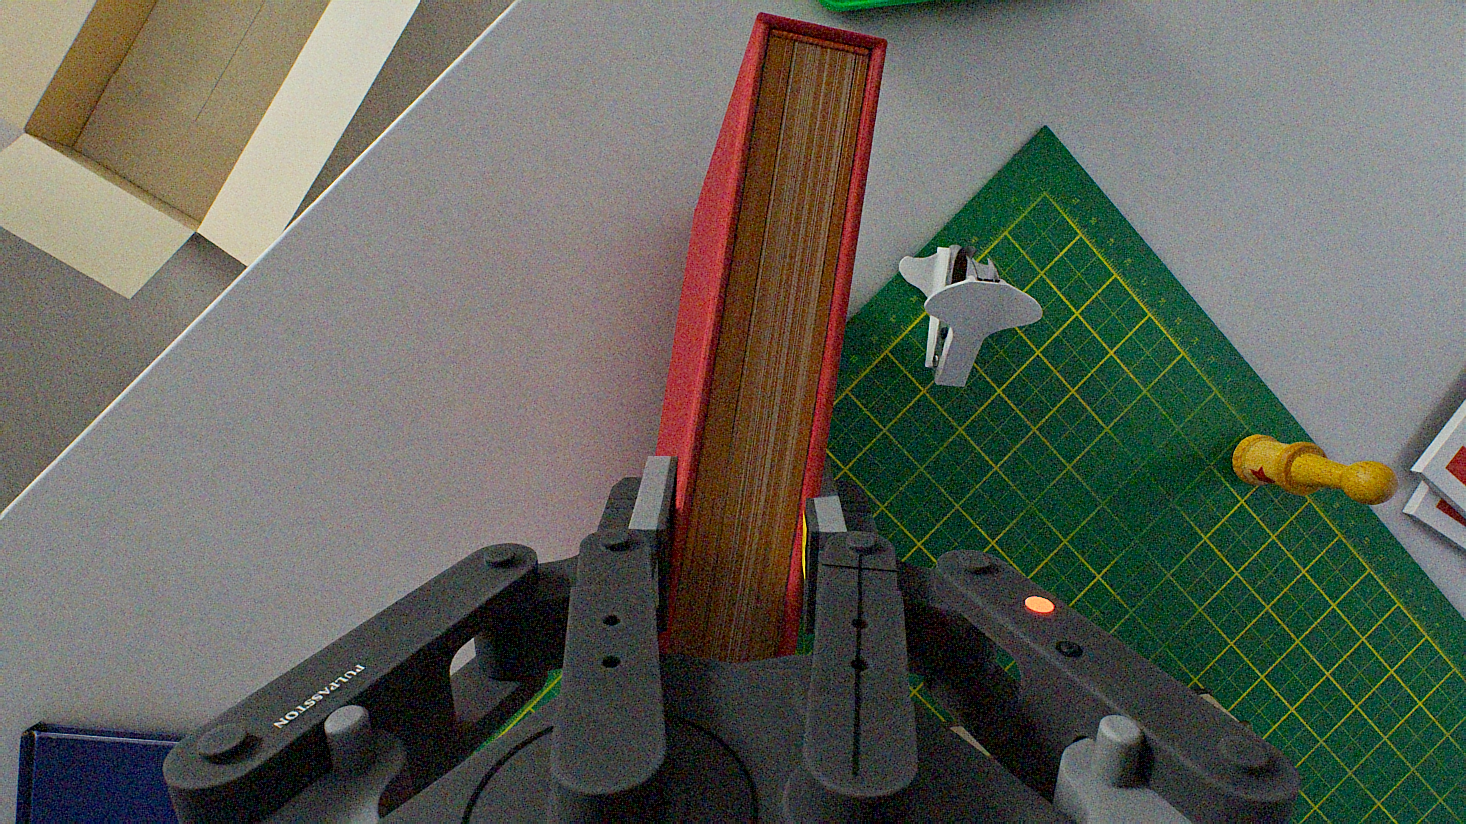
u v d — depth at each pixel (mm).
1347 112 387
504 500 364
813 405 163
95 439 342
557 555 369
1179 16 373
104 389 1313
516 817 88
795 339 162
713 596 165
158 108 1269
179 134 1277
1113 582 398
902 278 370
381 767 103
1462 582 423
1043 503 389
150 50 1264
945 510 384
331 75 1181
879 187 367
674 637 164
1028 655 118
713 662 115
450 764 124
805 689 109
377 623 119
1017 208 372
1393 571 414
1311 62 383
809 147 158
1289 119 384
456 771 95
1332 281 396
